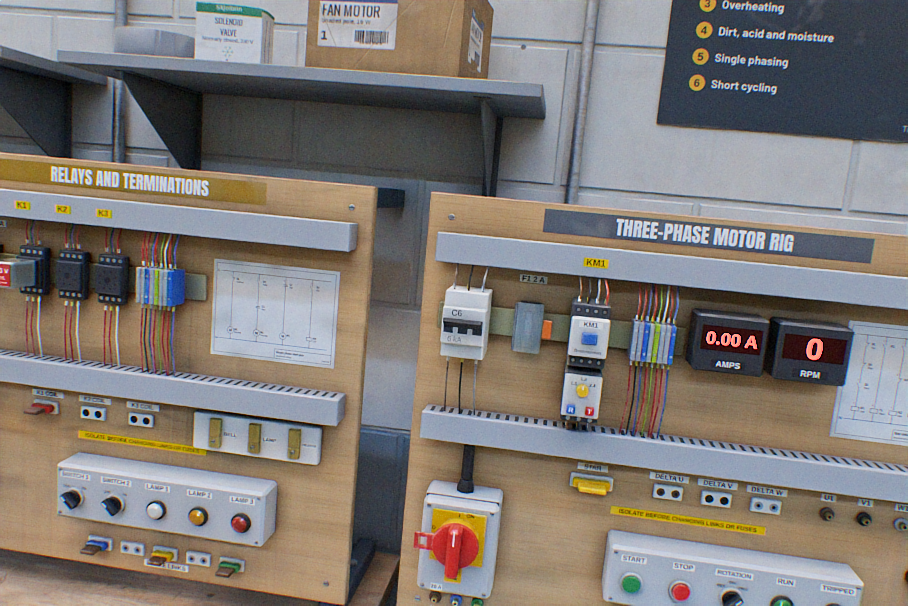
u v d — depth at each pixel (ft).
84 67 3.456
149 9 4.104
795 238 2.951
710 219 2.988
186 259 3.331
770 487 3.102
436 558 3.024
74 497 3.363
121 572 3.865
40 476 3.592
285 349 3.321
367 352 4.201
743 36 3.683
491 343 3.186
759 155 3.760
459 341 2.951
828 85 3.659
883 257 2.916
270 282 3.287
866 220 3.731
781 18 3.648
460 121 3.948
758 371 2.884
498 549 3.311
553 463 3.220
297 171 4.113
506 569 3.318
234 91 3.877
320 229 3.088
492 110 3.620
